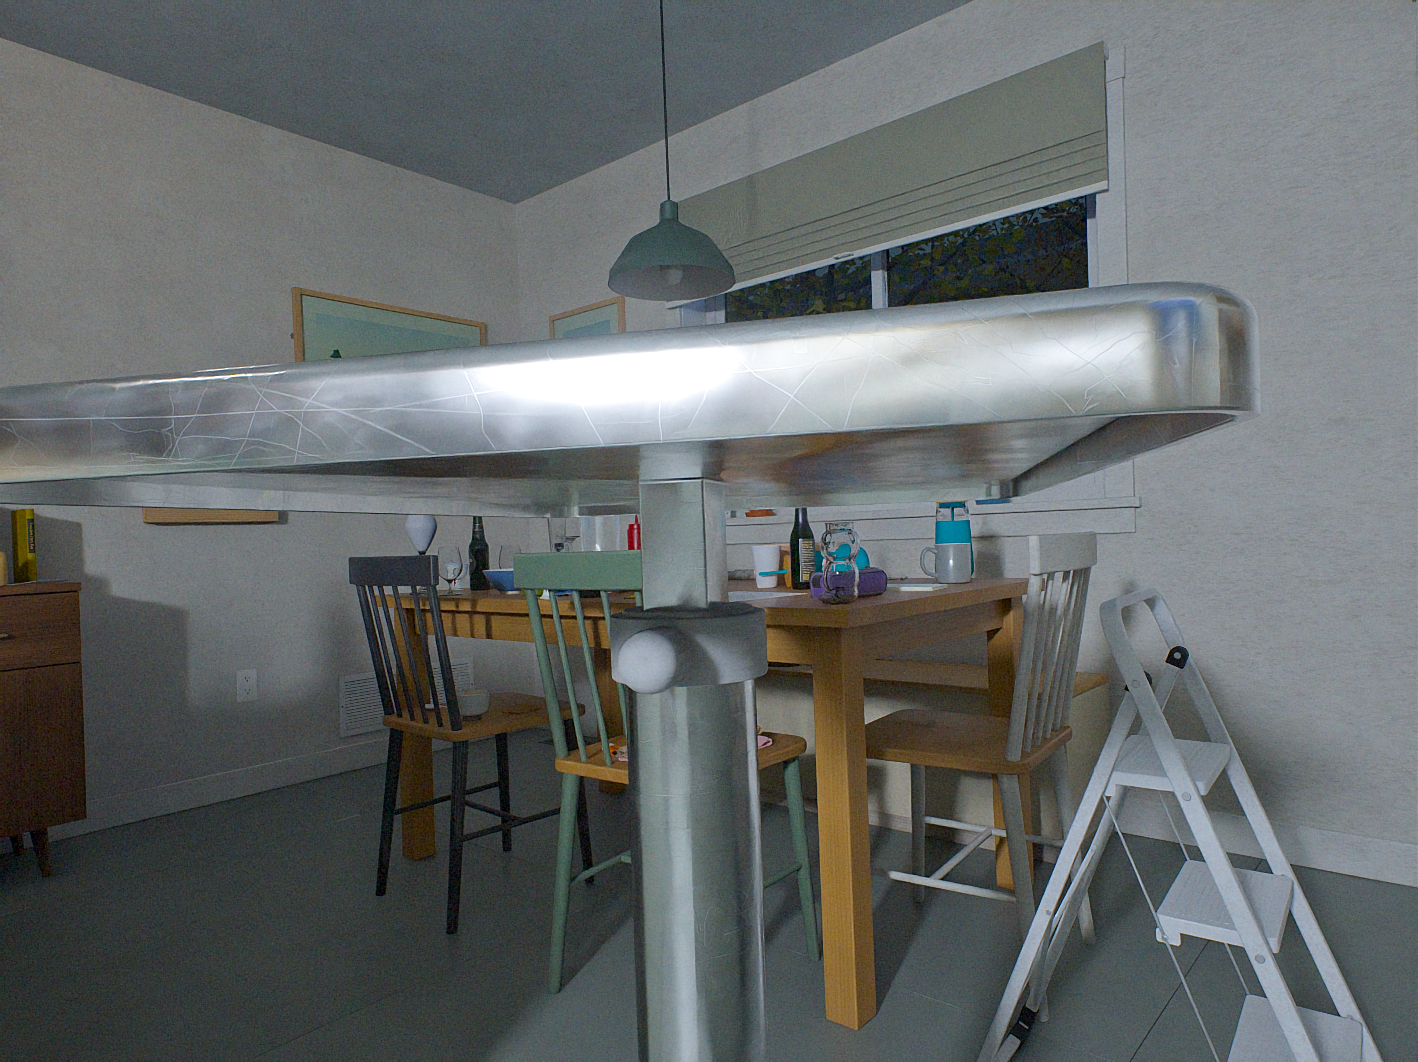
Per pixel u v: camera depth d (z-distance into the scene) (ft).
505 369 0.868
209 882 8.023
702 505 1.911
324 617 11.599
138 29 9.179
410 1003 5.750
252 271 11.046
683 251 7.323
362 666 11.970
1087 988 5.630
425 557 6.615
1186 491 7.979
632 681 1.711
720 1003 1.892
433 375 0.886
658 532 1.934
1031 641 5.262
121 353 9.980
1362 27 7.114
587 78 10.345
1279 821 7.602
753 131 10.994
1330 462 7.300
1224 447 7.779
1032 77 8.554
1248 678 7.713
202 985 6.127
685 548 1.920
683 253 7.311
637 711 1.935
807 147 10.486
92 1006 5.926
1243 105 7.634
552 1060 5.057
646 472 1.713
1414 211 6.930
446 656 6.748
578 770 5.685
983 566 9.218
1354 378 7.186
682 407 0.828
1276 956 5.981
